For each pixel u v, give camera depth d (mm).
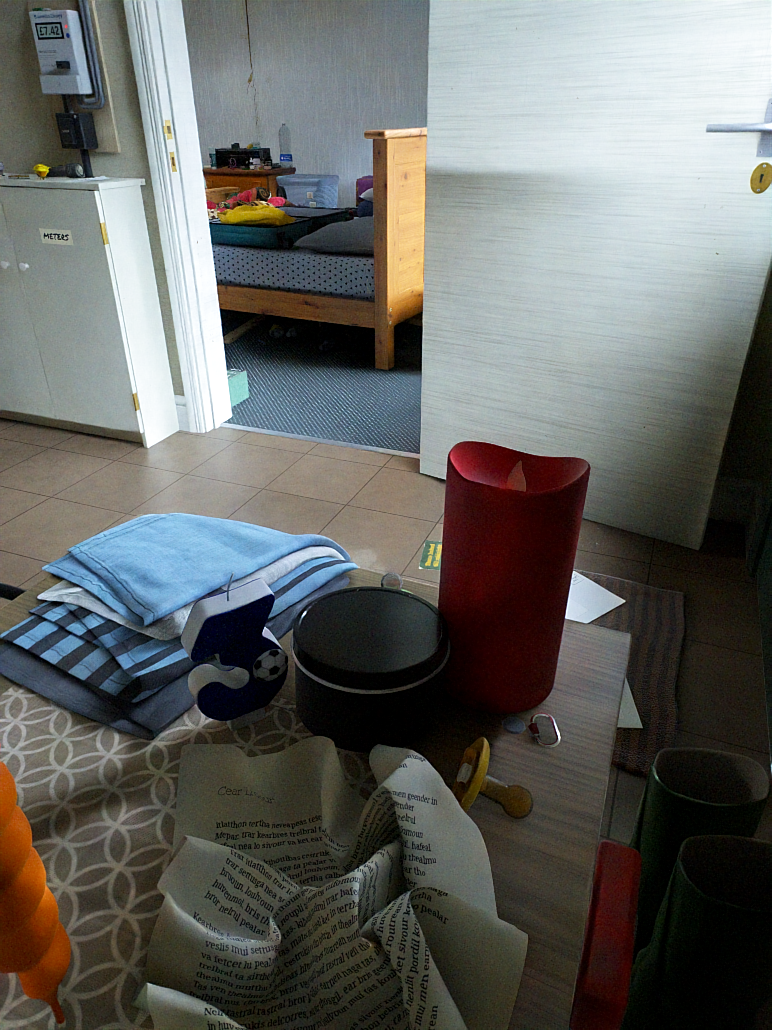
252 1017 277
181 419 2770
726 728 1415
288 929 293
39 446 2666
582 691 441
